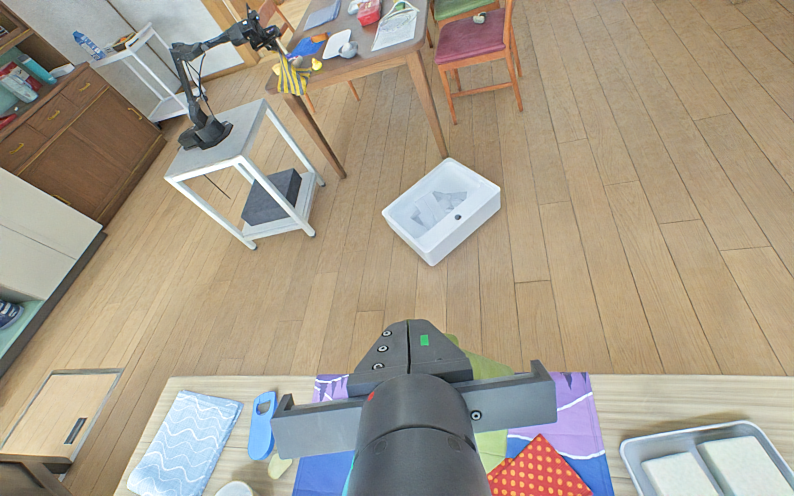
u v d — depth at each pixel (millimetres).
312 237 2173
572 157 1872
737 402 462
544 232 1671
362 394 192
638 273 1424
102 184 3132
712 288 1310
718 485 423
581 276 1493
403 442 133
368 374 198
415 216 1873
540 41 2581
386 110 2730
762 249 1333
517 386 180
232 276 2218
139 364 2044
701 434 451
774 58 1812
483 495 122
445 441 135
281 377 701
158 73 4260
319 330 1771
